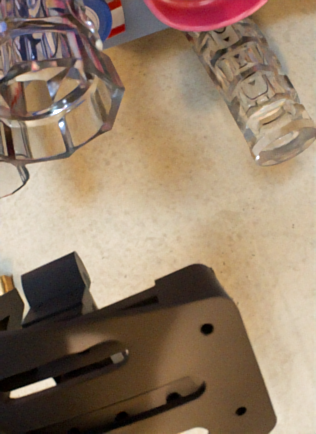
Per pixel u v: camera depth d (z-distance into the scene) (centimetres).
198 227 50.8
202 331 7.8
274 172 52.0
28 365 7.5
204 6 34.6
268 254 48.9
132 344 7.6
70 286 11.2
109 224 52.0
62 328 7.4
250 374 8.1
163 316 7.5
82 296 10.4
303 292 47.1
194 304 7.5
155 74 58.4
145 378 7.8
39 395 7.7
